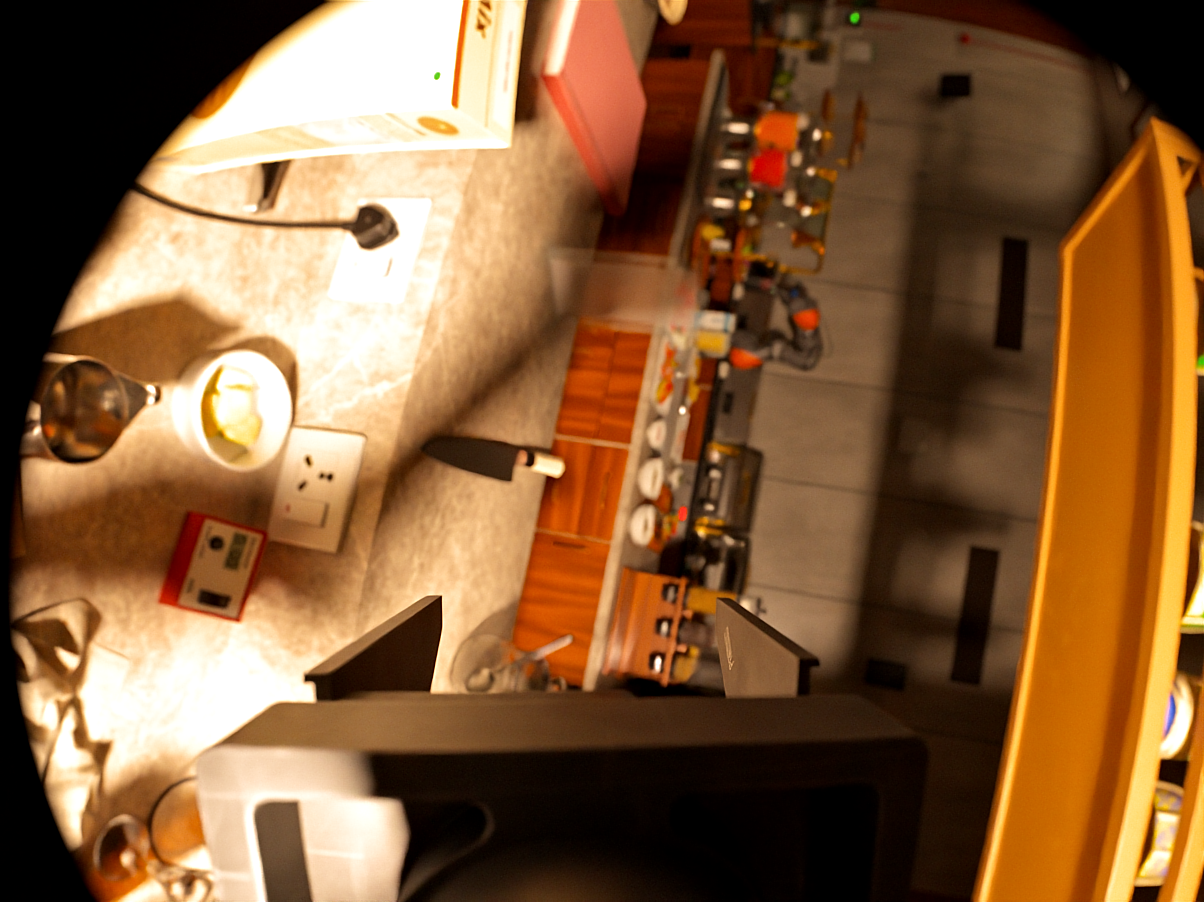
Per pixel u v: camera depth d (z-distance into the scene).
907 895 0.085
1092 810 0.539
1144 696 0.488
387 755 0.070
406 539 0.571
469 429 0.651
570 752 0.074
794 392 5.006
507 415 0.735
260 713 0.079
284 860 0.076
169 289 0.399
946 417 4.824
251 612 0.530
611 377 2.402
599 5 0.666
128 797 0.429
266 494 0.539
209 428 0.455
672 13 0.841
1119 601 0.565
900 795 0.083
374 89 0.286
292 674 0.519
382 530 0.531
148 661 0.443
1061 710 0.642
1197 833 0.466
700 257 2.618
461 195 0.542
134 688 0.432
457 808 0.086
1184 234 0.513
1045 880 0.593
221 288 0.448
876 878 0.084
